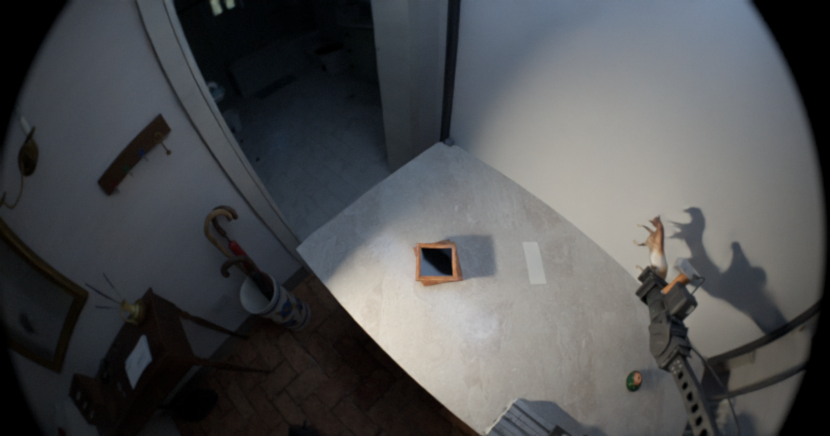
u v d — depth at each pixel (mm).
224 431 974
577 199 736
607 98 443
